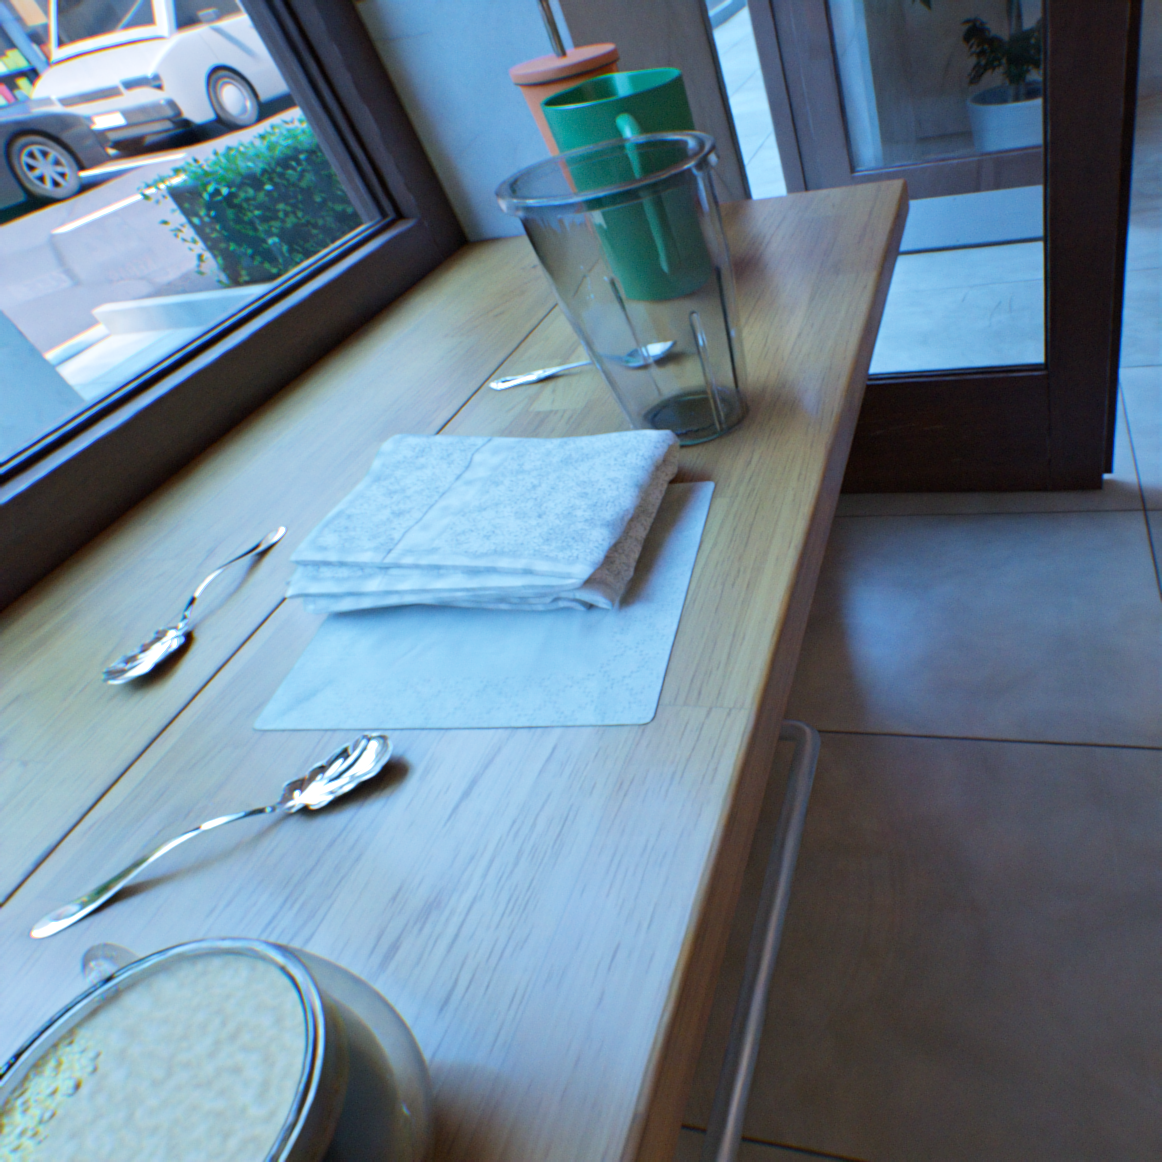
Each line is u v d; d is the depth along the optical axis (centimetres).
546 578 39.4
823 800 121.0
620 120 59.0
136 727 40.8
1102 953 97.9
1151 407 181.2
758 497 45.8
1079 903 102.8
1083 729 121.9
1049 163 122.3
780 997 100.9
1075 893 103.8
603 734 34.7
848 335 59.2
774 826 119.2
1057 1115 86.6
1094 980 95.8
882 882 109.7
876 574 156.4
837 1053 95.0
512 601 41.4
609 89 68.9
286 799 34.8
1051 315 138.6
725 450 50.3
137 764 38.7
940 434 160.3
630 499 43.1
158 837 35.0
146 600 49.7
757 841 117.9
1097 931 99.9
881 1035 95.6
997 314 229.0
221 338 69.6
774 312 64.7
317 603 43.8
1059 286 134.8
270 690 41.0
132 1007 20.9
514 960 27.8
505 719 36.3
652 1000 25.9
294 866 32.5
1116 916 100.8
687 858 29.5
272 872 32.5
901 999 98.2
